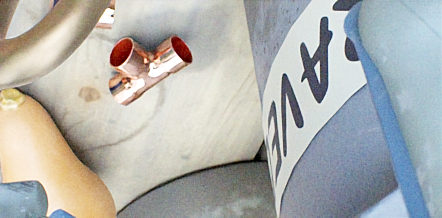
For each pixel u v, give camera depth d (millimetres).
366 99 188
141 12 334
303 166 212
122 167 438
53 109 382
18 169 359
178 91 387
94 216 385
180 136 421
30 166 358
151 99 388
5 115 348
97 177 404
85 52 350
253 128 426
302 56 223
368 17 61
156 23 342
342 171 190
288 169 224
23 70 162
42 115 357
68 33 160
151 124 407
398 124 53
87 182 386
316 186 202
